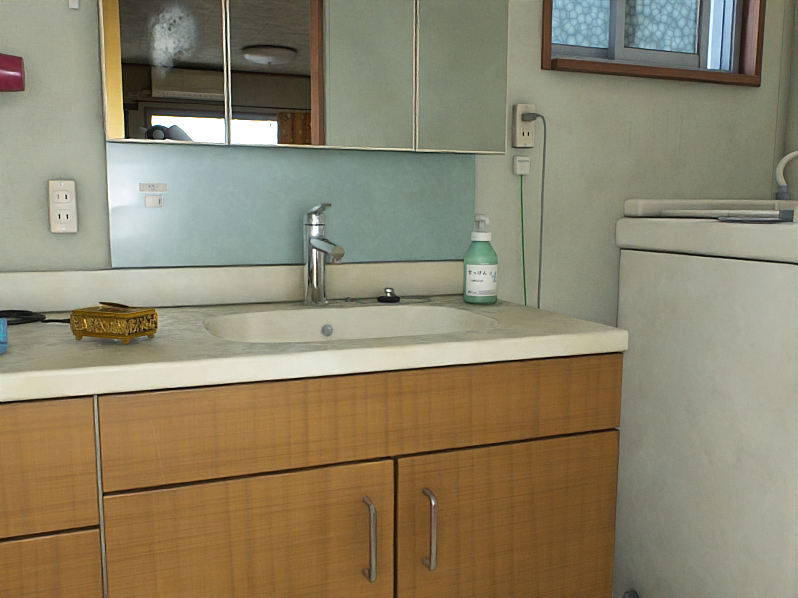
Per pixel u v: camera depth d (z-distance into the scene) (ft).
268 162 4.780
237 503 3.271
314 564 3.443
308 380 3.319
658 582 5.230
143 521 3.131
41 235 4.387
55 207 4.326
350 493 3.464
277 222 4.850
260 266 4.834
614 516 4.060
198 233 4.676
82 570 3.065
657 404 5.155
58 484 2.988
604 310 5.942
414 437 3.549
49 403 2.937
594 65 5.506
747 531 4.466
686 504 4.936
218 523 3.251
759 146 6.313
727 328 4.539
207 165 4.644
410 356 3.444
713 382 4.665
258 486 3.296
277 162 4.801
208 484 3.214
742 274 4.413
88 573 3.076
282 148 4.801
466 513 3.710
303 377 3.343
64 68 4.320
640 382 5.311
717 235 4.579
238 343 3.462
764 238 4.253
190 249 4.671
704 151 6.105
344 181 4.980
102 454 3.036
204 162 4.635
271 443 3.293
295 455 3.341
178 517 3.183
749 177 6.317
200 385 3.125
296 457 3.344
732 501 4.565
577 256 5.782
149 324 3.518
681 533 4.993
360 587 3.546
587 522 3.997
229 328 4.316
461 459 3.660
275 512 3.341
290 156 4.827
